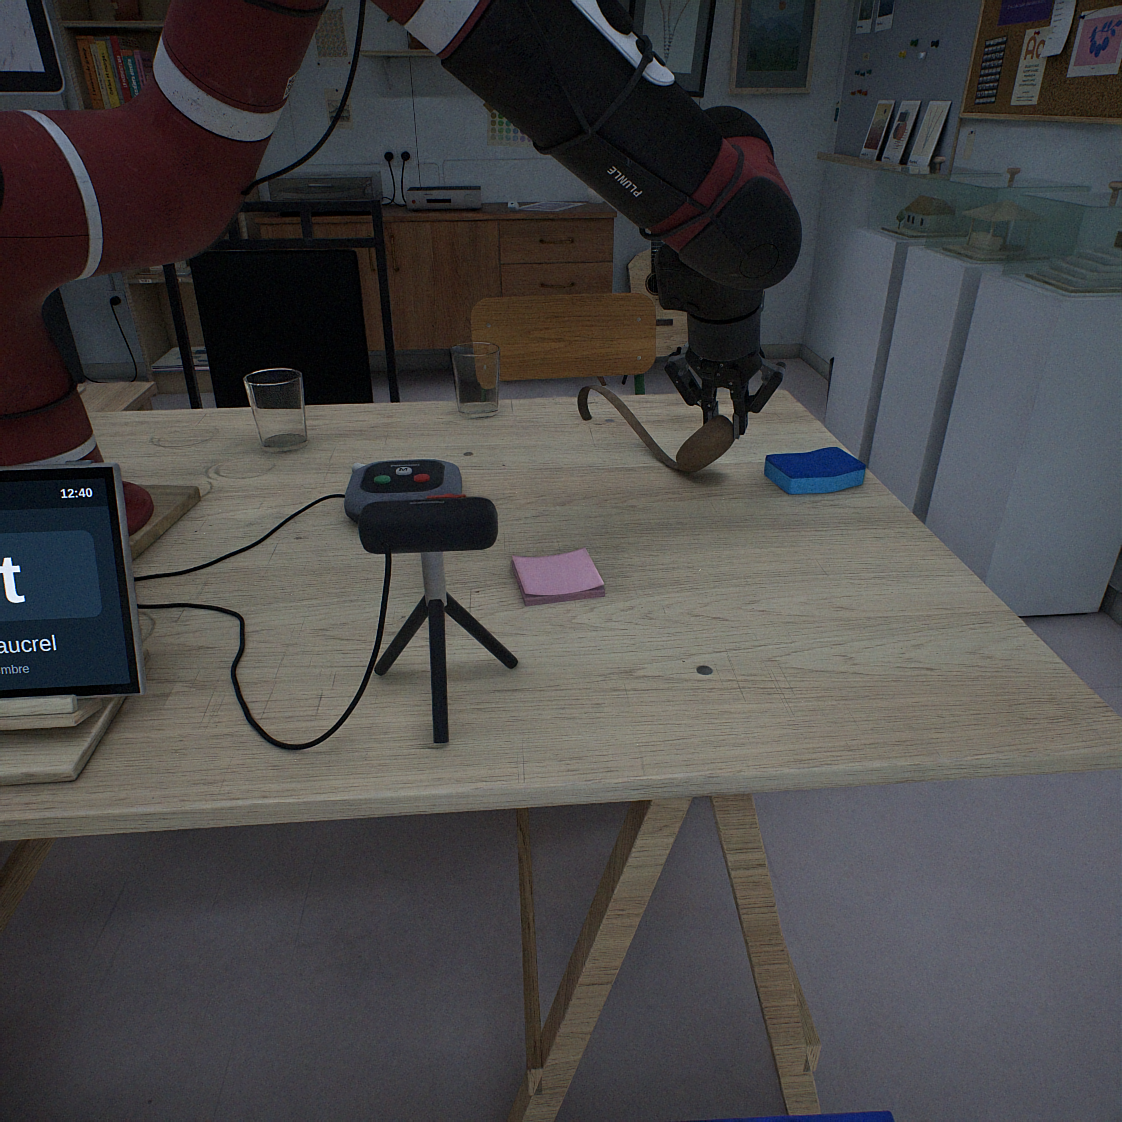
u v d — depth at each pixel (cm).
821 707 64.7
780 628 74.3
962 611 76.5
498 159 365.9
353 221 335.2
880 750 60.4
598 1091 111.8
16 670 61.1
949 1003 122.2
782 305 407.2
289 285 164.3
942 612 76.3
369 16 337.5
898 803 156.7
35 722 59.1
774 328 412.4
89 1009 122.4
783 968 84.4
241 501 98.5
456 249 344.5
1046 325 176.3
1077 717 63.4
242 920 135.5
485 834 150.8
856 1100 110.5
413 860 145.8
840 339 282.5
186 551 87.7
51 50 75.5
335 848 148.3
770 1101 110.5
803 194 383.2
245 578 82.7
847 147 351.9
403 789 57.3
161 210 75.8
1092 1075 113.1
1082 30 210.1
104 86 319.1
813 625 74.6
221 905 138.0
